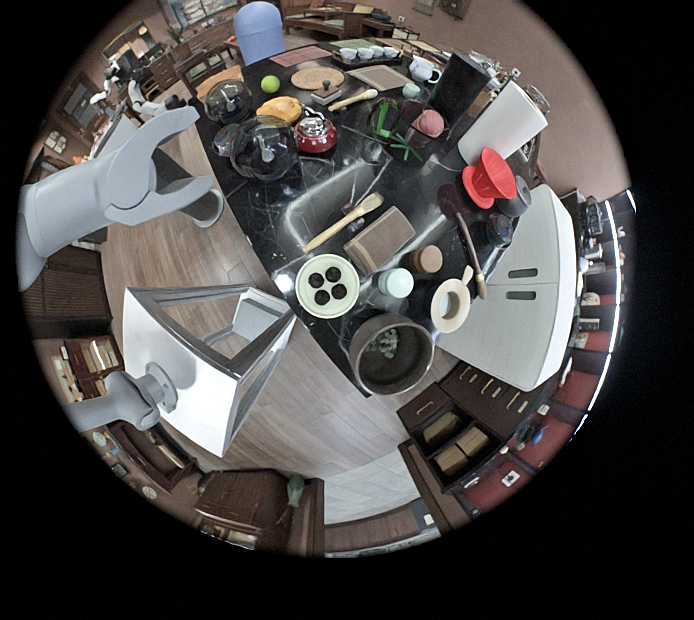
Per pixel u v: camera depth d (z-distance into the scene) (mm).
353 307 262
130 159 70
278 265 273
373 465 754
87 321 528
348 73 369
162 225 1154
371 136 320
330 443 843
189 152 1289
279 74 371
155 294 300
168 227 1150
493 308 551
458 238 283
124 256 1095
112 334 906
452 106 255
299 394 946
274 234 282
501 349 413
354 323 258
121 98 909
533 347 257
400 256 277
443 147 322
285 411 912
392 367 223
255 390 466
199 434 168
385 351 238
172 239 1132
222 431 178
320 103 336
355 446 831
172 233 1141
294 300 264
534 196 381
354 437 857
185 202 136
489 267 273
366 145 315
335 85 347
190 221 1159
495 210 296
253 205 291
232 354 990
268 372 608
